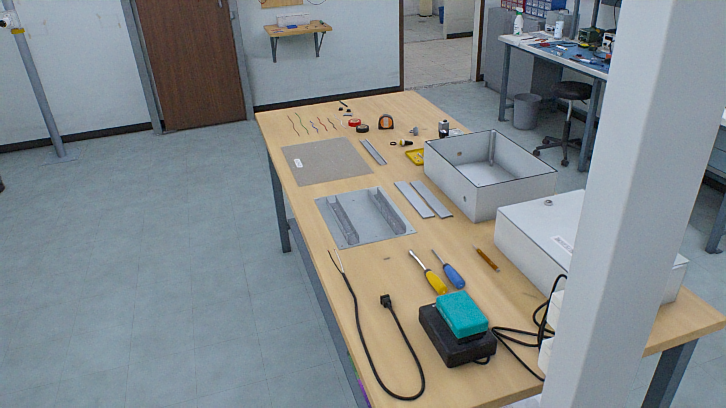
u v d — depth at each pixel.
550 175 1.622
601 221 0.728
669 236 0.743
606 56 3.464
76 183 3.947
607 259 0.731
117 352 2.353
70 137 4.704
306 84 5.196
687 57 0.587
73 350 2.373
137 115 4.812
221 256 3.001
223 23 4.504
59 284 2.824
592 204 0.739
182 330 2.468
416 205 1.718
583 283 0.795
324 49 5.080
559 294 0.898
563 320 0.867
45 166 4.264
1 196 3.811
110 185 3.888
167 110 4.712
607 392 0.909
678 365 1.289
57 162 4.313
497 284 1.352
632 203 0.680
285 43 4.931
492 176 1.885
